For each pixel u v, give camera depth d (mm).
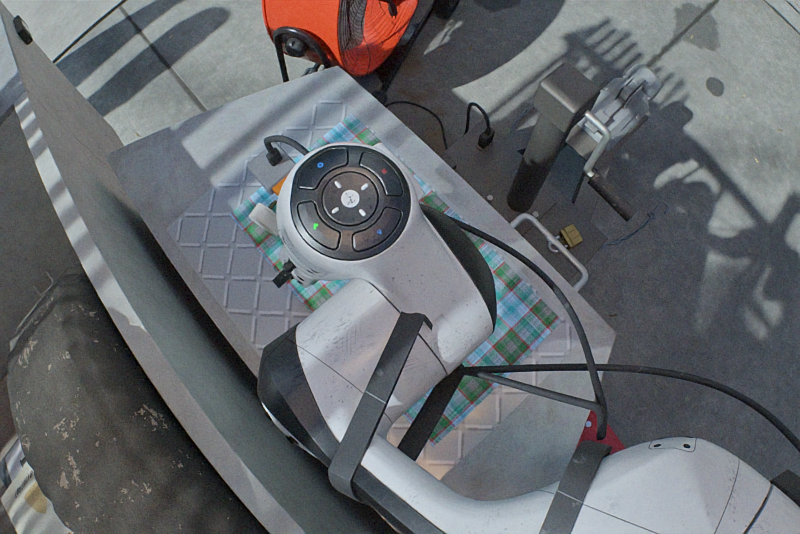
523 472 584
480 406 608
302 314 643
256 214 639
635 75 1163
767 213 1553
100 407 388
